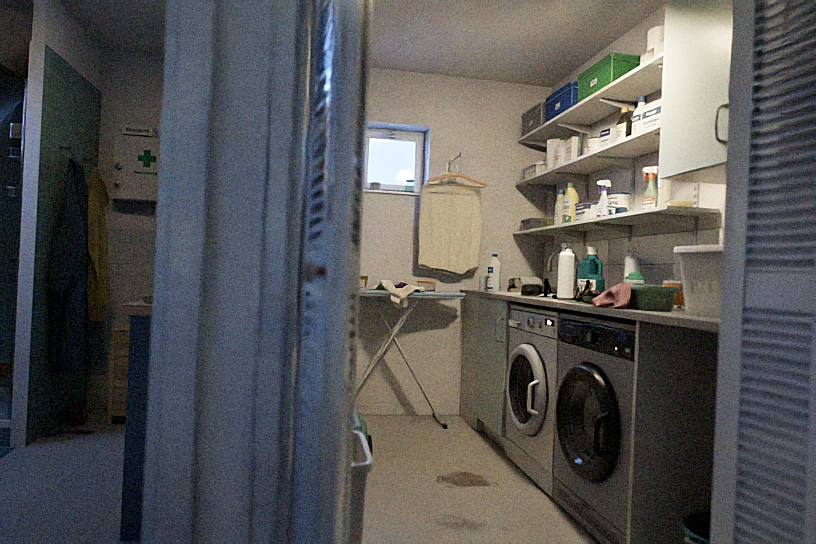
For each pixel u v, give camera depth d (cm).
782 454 118.0
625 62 290.3
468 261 395.9
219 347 108.3
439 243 391.8
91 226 350.8
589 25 315.3
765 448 121.6
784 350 119.3
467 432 361.4
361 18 96.0
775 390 119.9
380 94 395.7
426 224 388.8
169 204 109.1
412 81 399.9
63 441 307.7
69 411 351.6
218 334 108.2
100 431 328.7
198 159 106.4
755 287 125.0
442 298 376.9
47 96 303.1
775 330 120.5
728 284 131.3
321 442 89.6
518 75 397.6
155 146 374.5
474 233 395.3
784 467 117.5
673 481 194.8
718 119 196.6
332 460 90.0
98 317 354.2
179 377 105.8
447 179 391.8
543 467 265.6
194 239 106.3
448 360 405.1
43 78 297.5
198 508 107.6
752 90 127.9
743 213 128.5
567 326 246.3
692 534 166.2
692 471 196.1
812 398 112.4
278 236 109.1
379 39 346.9
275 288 109.0
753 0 128.5
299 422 108.9
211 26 106.3
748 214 127.9
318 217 109.8
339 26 90.4
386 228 396.7
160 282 116.3
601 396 208.4
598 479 212.1
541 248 417.9
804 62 119.0
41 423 313.8
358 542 147.0
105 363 381.4
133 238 384.4
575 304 233.4
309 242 109.3
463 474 284.0
